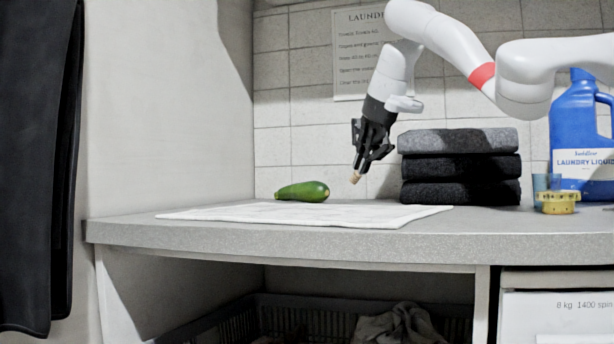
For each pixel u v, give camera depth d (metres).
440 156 0.986
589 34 1.066
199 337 1.093
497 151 0.942
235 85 1.320
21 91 0.632
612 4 1.037
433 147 0.971
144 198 0.990
